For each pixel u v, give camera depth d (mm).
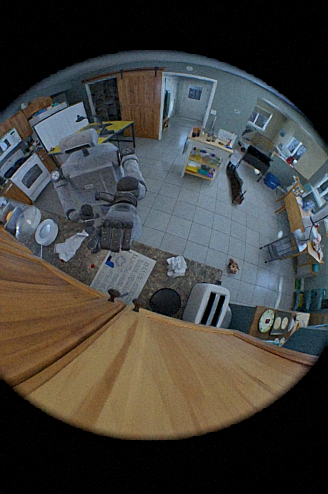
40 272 220
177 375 71
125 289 735
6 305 57
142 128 2484
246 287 1585
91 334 112
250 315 777
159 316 281
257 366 73
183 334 203
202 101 2708
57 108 1022
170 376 69
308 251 991
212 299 562
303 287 1421
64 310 116
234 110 1223
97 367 53
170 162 2377
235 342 182
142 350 104
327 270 844
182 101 3019
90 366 51
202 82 1706
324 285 831
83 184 759
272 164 1915
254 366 75
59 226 867
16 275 125
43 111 852
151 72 798
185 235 1837
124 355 80
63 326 83
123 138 2801
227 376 66
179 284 748
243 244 1805
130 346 100
